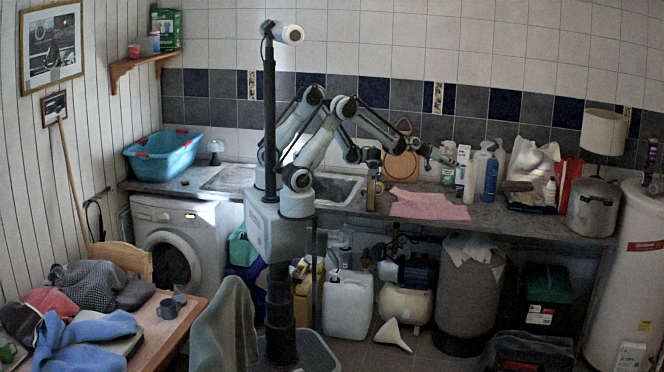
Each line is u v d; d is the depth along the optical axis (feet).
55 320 6.711
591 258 11.210
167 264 10.704
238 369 8.015
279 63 11.469
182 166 11.712
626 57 9.673
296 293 11.452
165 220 10.847
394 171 11.482
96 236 10.541
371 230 12.333
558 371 9.592
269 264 8.873
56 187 9.135
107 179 10.744
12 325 6.860
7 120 7.593
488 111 10.809
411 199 10.425
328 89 11.430
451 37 10.465
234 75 11.792
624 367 9.403
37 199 8.626
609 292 9.680
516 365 9.717
